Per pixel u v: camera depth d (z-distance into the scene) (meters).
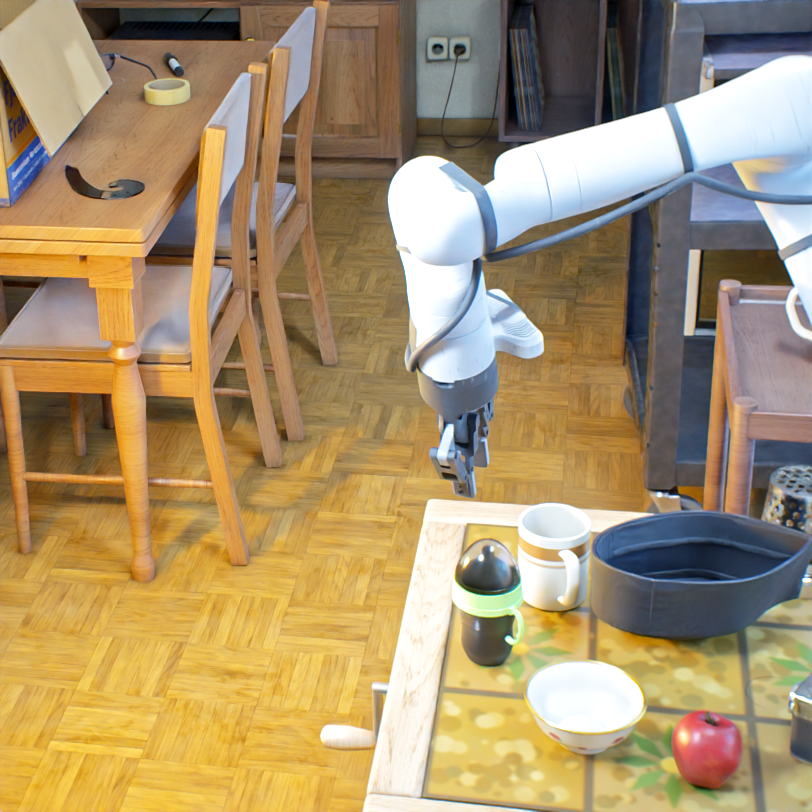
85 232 2.835
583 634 1.854
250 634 3.018
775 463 3.080
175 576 3.204
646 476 3.119
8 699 2.885
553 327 4.134
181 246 3.538
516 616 1.755
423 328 1.517
